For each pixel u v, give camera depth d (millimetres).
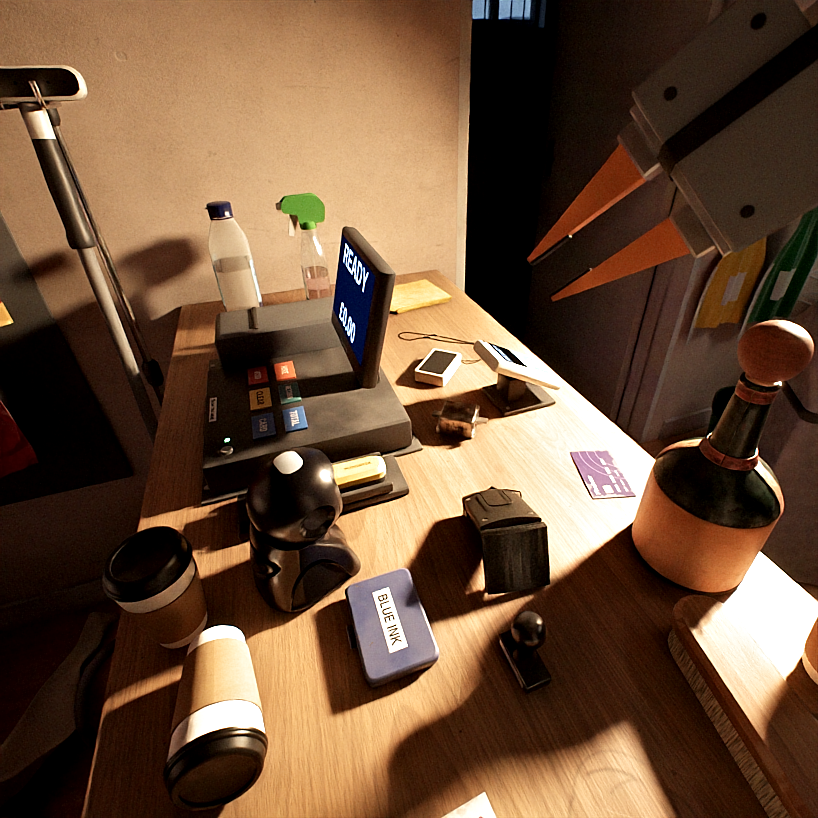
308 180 1038
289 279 1135
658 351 1808
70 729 1104
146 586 357
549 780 337
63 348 1028
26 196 883
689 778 337
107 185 917
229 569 487
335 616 443
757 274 1639
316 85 953
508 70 4358
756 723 329
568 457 624
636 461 615
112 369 1099
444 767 344
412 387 771
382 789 334
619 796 329
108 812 325
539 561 457
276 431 596
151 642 424
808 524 1320
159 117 892
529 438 658
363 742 358
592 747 353
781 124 226
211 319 1006
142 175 929
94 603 1417
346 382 691
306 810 324
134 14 809
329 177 1050
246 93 920
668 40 1461
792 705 338
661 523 443
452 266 1270
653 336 1811
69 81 674
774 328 350
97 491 1246
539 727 364
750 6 221
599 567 483
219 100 910
